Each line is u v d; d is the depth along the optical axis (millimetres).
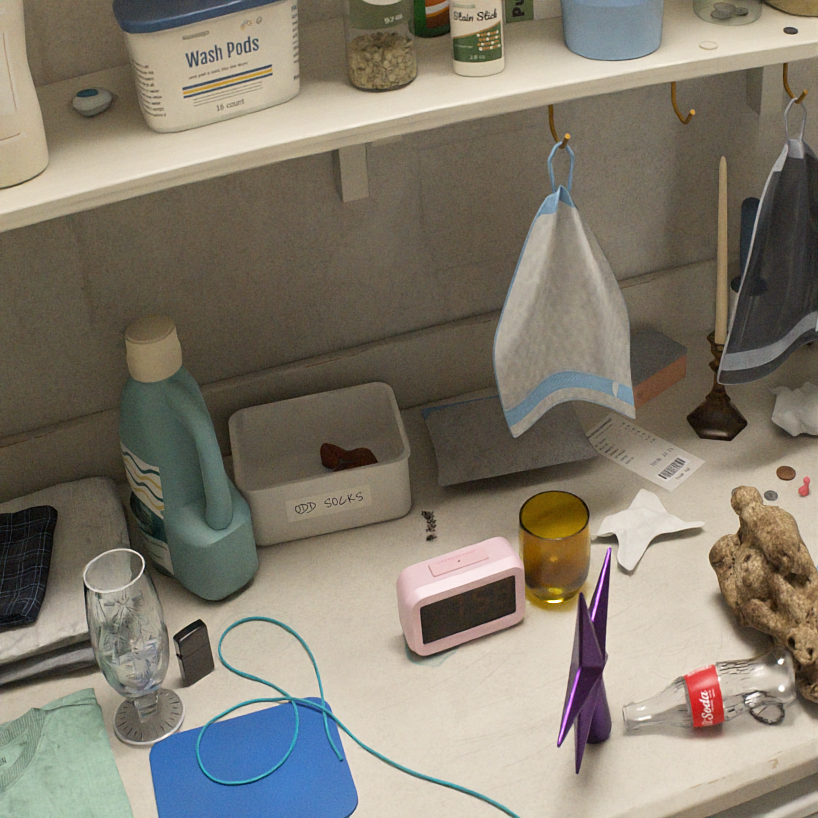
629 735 1256
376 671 1358
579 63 1292
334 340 1664
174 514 1428
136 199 1503
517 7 1390
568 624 1385
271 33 1231
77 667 1383
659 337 1723
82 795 1231
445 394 1724
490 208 1641
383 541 1519
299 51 1388
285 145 1205
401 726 1295
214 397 1629
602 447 1617
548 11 1399
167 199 1514
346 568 1488
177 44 1199
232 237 1560
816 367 1709
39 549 1459
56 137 1275
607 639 1362
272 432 1630
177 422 1399
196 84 1226
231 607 1453
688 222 1734
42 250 1496
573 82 1258
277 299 1615
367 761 1263
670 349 1698
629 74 1270
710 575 1420
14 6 1124
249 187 1537
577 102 1607
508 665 1347
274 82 1257
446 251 1651
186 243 1546
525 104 1255
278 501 1500
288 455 1650
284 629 1419
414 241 1632
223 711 1331
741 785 1205
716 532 1474
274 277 1600
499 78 1275
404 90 1271
